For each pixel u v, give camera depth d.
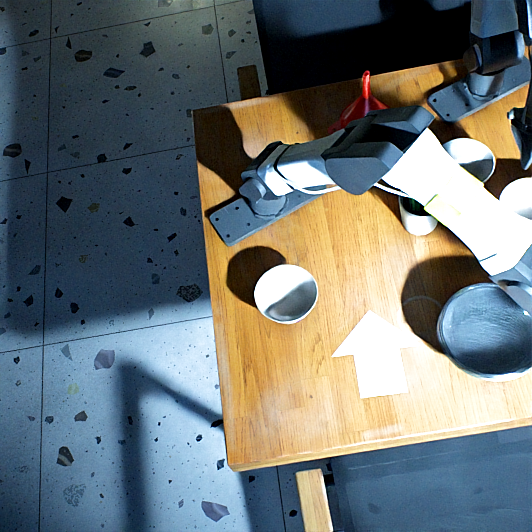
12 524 1.818
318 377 1.110
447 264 1.170
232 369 1.135
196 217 2.180
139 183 2.269
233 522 1.748
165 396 1.924
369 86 1.244
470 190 0.843
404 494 1.298
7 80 2.564
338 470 1.325
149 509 1.790
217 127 1.370
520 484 1.281
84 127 2.411
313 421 1.079
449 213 0.857
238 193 1.292
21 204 2.294
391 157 0.830
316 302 1.170
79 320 2.068
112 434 1.894
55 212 2.261
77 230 2.217
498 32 1.174
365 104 1.271
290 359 1.130
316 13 1.611
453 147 1.231
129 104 2.432
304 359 1.127
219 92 2.402
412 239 1.200
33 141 2.412
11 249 2.217
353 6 1.608
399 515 1.284
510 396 1.057
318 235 1.228
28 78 2.555
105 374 1.977
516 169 1.237
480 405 1.056
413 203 1.142
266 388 1.113
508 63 1.203
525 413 1.042
